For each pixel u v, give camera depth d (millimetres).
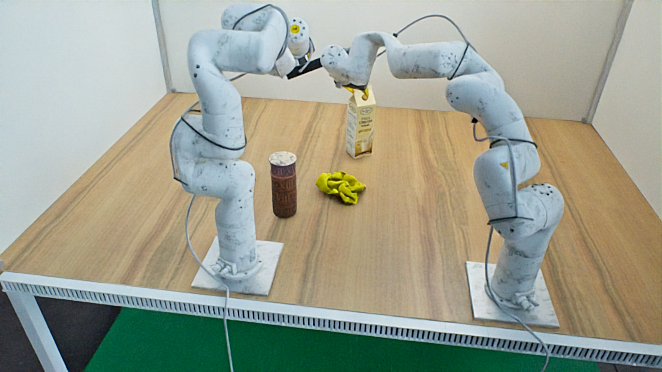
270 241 1382
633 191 1636
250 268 1256
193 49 967
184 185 1119
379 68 2076
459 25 1937
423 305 1192
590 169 1751
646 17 1689
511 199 991
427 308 1184
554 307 1194
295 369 1764
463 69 1188
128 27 1862
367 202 1551
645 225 1479
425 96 2118
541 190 1043
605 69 1936
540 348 1120
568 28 1889
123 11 1816
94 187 1590
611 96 1904
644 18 1702
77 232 1396
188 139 1044
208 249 1348
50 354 1480
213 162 1114
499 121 1047
